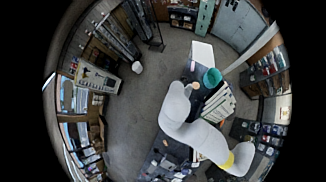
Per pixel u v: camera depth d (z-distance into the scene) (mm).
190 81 626
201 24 1306
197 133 102
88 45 650
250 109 1002
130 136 1649
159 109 1635
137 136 1615
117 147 1663
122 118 1788
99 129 1671
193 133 107
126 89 1911
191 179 589
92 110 1440
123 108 1831
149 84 1785
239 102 1216
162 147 566
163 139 580
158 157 549
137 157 1494
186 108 119
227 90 286
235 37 1030
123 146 1631
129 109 1784
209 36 1725
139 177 502
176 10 1228
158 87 1727
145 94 1761
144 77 1849
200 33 1649
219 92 313
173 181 434
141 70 1859
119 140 1692
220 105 297
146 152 1491
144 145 1539
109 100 2024
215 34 1636
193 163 469
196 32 1703
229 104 283
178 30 1964
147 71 1863
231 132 1085
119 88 1893
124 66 2102
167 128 136
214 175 623
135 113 1730
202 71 619
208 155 82
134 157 1506
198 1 770
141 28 1405
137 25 1290
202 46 790
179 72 1695
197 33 1720
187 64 657
